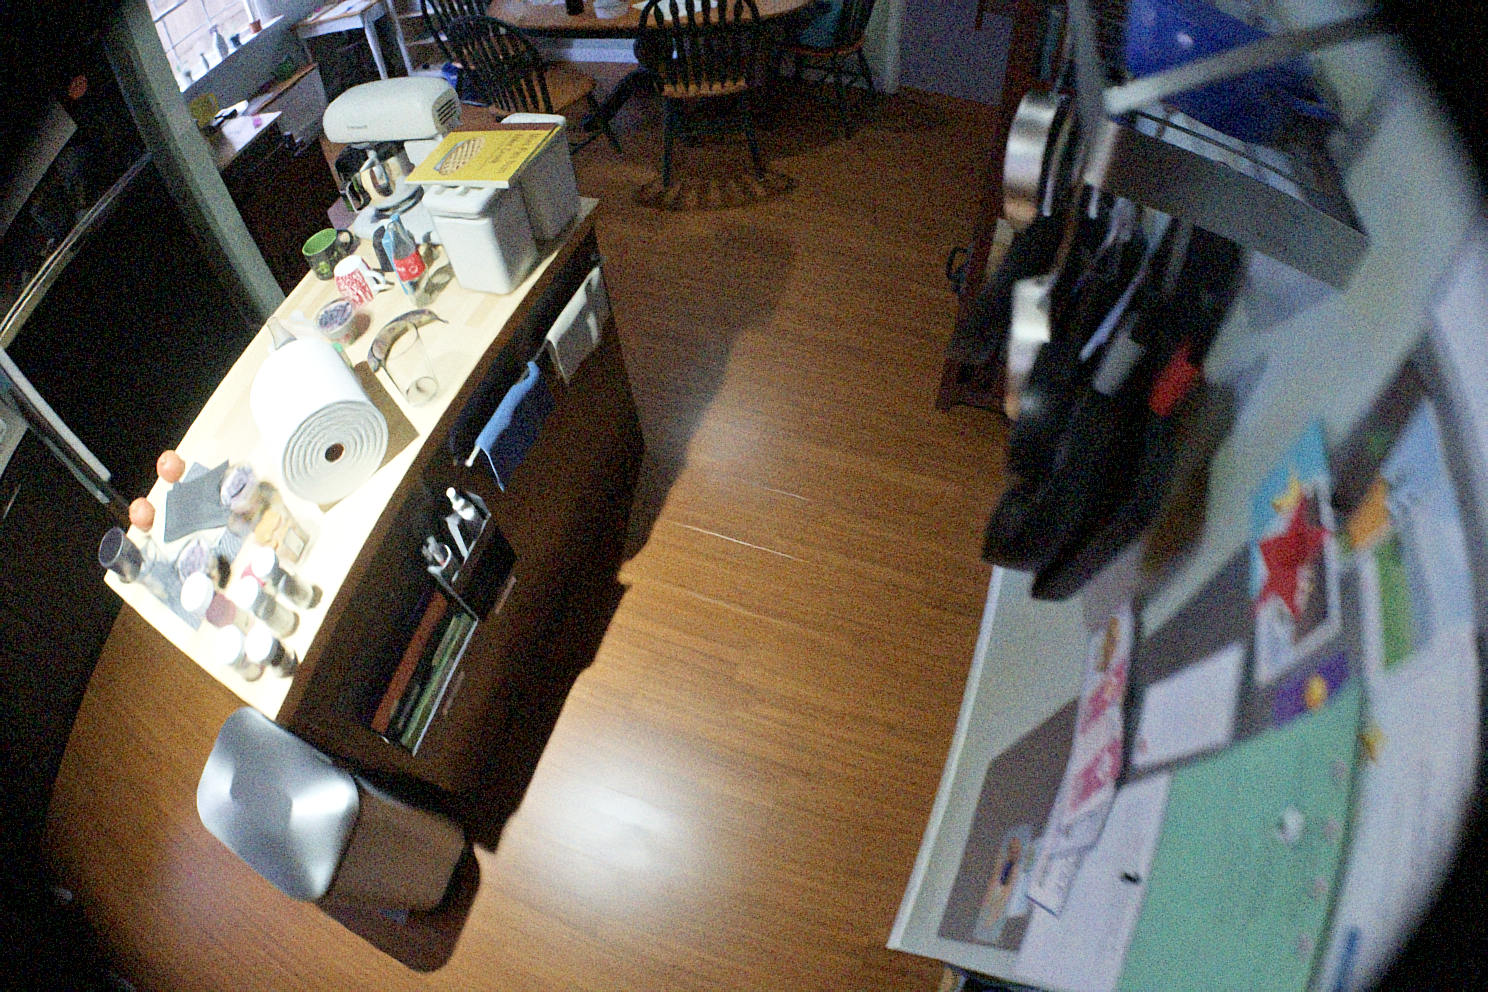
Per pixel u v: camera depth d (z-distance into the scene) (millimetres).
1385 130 322
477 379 1288
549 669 1914
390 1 3337
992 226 1673
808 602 1997
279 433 971
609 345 1833
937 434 2273
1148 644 698
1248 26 368
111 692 1817
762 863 1632
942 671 1876
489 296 1360
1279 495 476
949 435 2270
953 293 2607
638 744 1803
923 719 1810
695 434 2301
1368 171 360
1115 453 630
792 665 1905
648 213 2910
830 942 1516
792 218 2856
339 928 1492
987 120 3323
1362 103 352
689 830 1682
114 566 974
